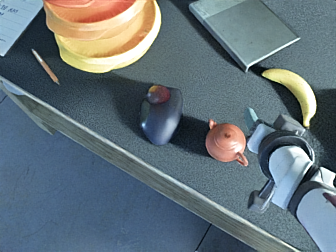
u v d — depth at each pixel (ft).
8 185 5.073
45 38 2.854
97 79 2.649
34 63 2.755
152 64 2.673
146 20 2.410
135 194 4.900
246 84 2.547
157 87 2.380
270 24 2.710
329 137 2.333
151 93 2.373
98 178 5.033
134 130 2.451
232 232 3.791
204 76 2.598
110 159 4.243
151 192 4.897
